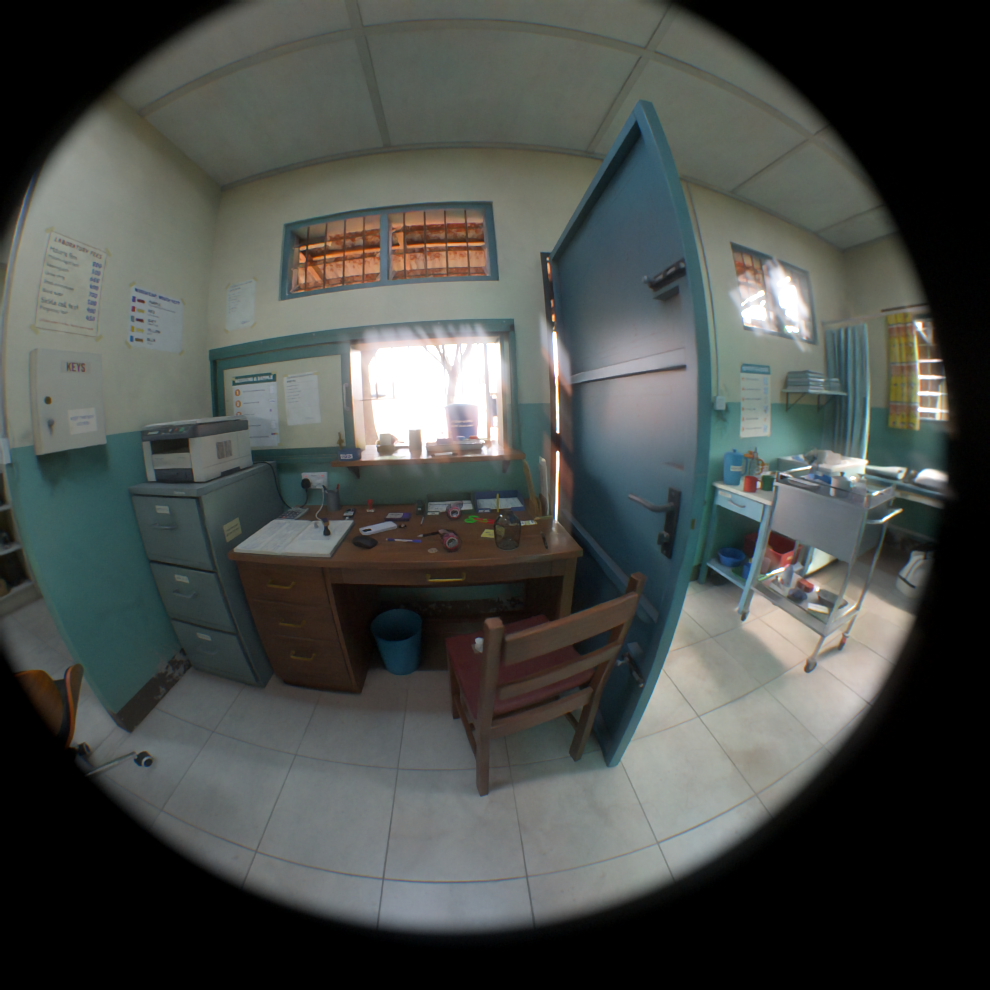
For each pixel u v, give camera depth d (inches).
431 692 44.54
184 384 51.53
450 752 32.42
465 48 27.25
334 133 44.92
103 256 27.36
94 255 25.62
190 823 13.94
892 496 22.48
